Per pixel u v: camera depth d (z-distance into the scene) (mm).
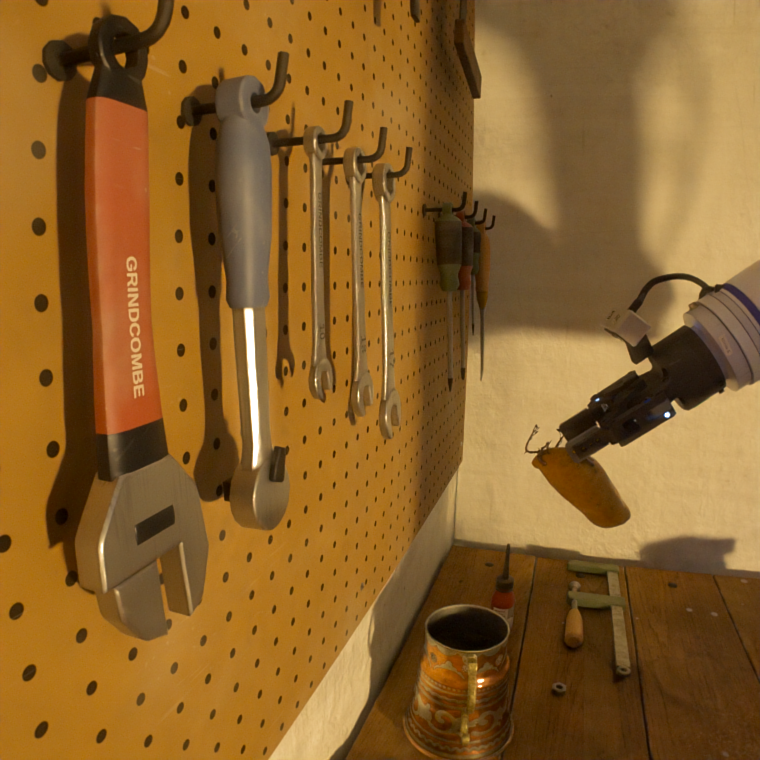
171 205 236
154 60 213
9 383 165
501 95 971
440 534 1004
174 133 231
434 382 749
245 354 240
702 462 961
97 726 203
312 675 419
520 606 859
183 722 260
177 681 255
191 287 255
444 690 550
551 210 979
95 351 165
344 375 445
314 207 302
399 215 552
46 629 181
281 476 254
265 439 250
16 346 167
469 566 991
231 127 221
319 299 313
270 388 334
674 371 510
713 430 947
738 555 961
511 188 994
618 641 733
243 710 318
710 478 960
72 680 192
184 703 261
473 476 1099
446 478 881
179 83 230
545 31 927
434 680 558
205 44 243
